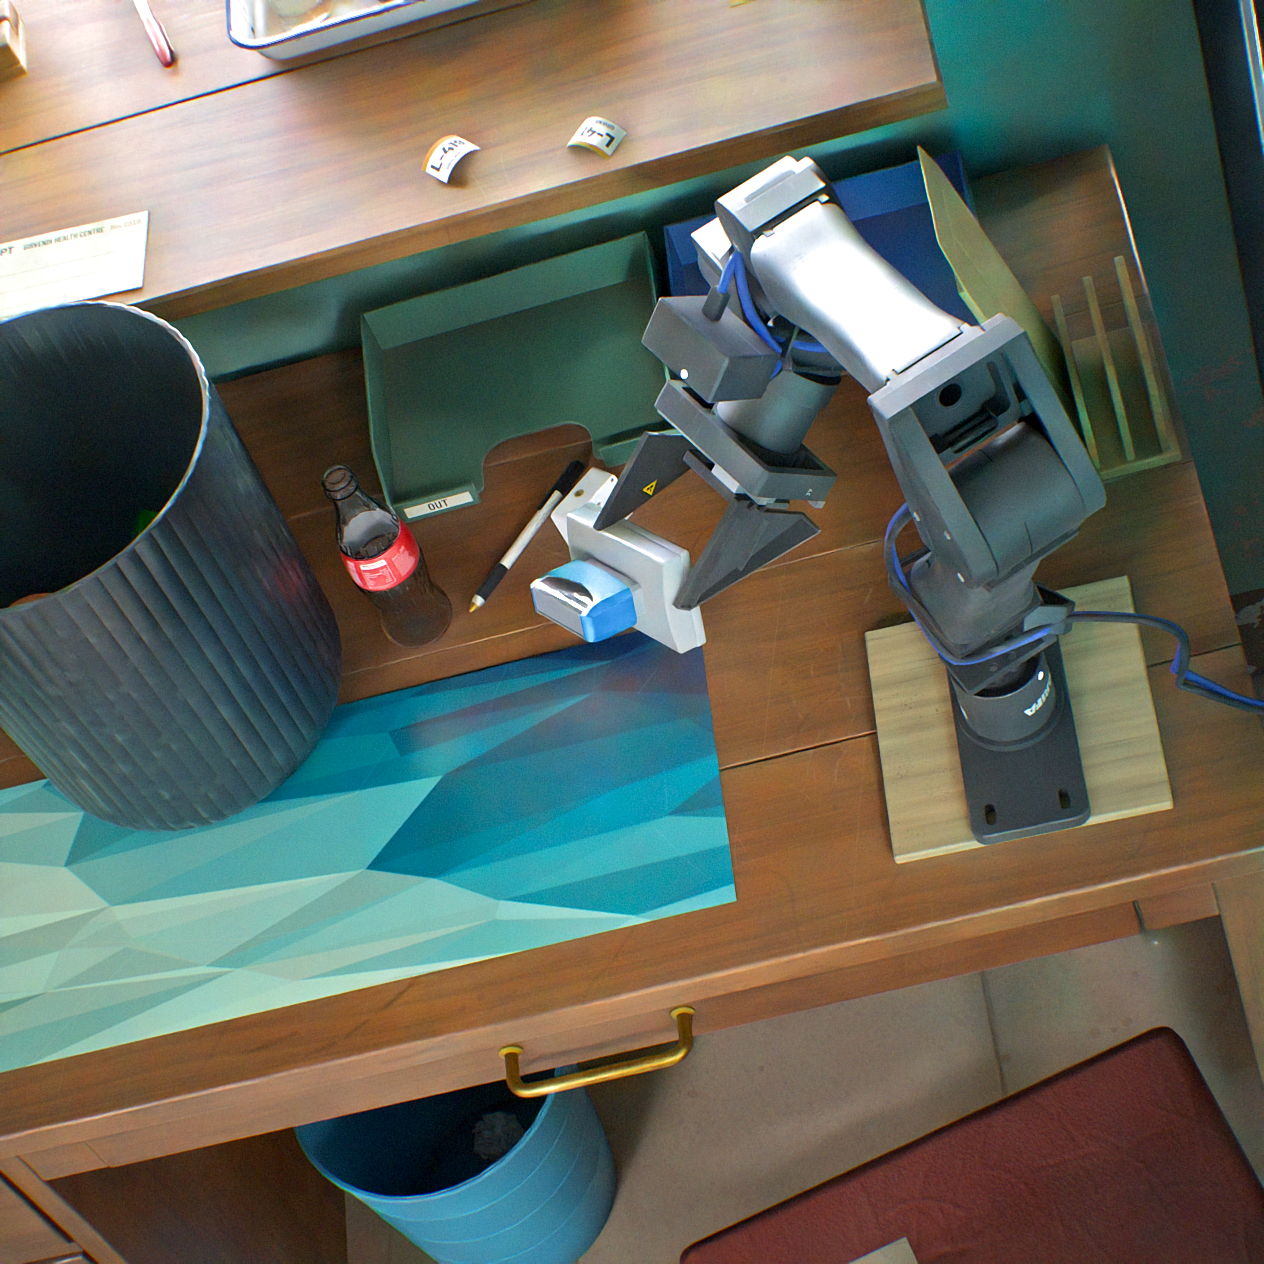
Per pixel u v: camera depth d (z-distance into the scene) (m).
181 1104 2.000
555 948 1.977
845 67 1.972
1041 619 1.883
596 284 2.274
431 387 2.267
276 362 2.363
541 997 1.959
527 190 1.990
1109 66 2.197
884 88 1.952
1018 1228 2.098
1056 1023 2.696
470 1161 2.779
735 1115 2.734
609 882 1.993
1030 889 1.904
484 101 2.049
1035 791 1.921
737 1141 2.719
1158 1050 2.144
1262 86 2.288
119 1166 2.260
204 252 2.043
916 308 1.636
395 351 2.298
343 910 2.039
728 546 1.834
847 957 1.931
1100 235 2.188
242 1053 1.999
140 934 2.075
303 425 2.302
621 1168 2.736
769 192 1.743
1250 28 2.239
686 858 1.987
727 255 1.802
